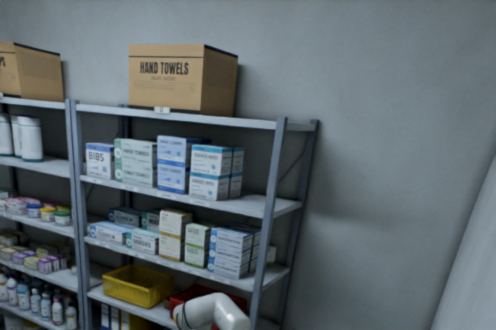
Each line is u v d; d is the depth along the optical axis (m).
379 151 1.747
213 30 1.960
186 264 2.013
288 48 1.810
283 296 2.173
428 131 1.634
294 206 1.883
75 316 2.709
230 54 1.810
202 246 1.923
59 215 2.431
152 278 2.695
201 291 2.365
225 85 1.844
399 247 1.825
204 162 1.776
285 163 1.977
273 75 1.879
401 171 1.727
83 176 2.156
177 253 2.019
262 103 1.946
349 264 1.967
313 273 2.078
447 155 1.626
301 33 1.764
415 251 1.796
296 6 1.745
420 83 1.601
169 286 2.434
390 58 1.627
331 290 2.057
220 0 1.901
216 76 1.765
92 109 1.980
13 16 2.604
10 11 2.603
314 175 1.922
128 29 2.201
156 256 2.095
